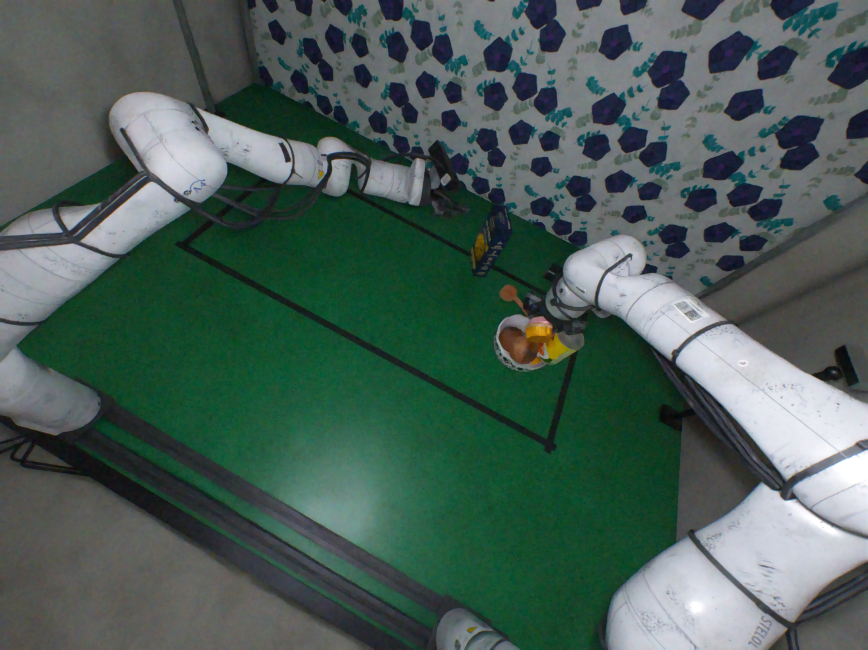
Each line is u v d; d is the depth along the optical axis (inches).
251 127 48.33
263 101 51.51
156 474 26.34
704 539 13.16
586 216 46.62
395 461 31.48
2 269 15.07
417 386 35.33
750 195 36.85
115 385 29.68
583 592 29.63
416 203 28.02
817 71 28.52
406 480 30.92
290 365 33.64
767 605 11.35
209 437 29.30
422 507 30.15
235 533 25.64
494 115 42.13
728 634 11.25
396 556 28.06
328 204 44.53
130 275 34.58
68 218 15.02
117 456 26.53
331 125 52.16
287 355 34.05
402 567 27.80
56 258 15.43
